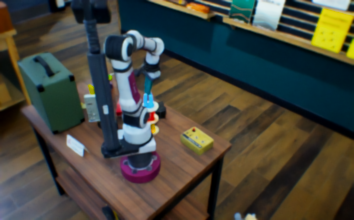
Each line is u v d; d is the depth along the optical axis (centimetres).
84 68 344.7
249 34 274.1
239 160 226.2
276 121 265.4
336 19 209.6
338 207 190.9
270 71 275.9
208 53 322.4
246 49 284.1
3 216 184.1
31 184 205.9
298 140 244.9
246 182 208.9
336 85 235.7
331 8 211.3
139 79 325.0
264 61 275.6
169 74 334.4
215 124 261.6
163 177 117.1
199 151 124.7
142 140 104.7
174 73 336.4
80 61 359.1
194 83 318.6
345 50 216.3
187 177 117.1
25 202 193.3
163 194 110.5
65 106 131.3
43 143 168.3
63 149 129.7
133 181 114.0
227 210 190.2
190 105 285.1
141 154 109.3
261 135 249.9
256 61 282.1
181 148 130.5
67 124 136.9
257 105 285.5
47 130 140.1
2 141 241.7
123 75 84.2
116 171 119.5
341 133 249.7
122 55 77.9
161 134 138.1
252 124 261.8
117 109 146.3
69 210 189.3
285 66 262.2
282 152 233.4
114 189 112.2
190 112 275.9
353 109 233.9
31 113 150.9
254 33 269.7
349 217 184.6
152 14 360.3
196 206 171.0
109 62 357.4
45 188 203.3
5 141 241.8
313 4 219.4
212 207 160.8
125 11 397.5
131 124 100.9
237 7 263.2
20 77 239.1
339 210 189.0
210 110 278.6
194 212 167.7
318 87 248.2
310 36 231.4
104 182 114.9
